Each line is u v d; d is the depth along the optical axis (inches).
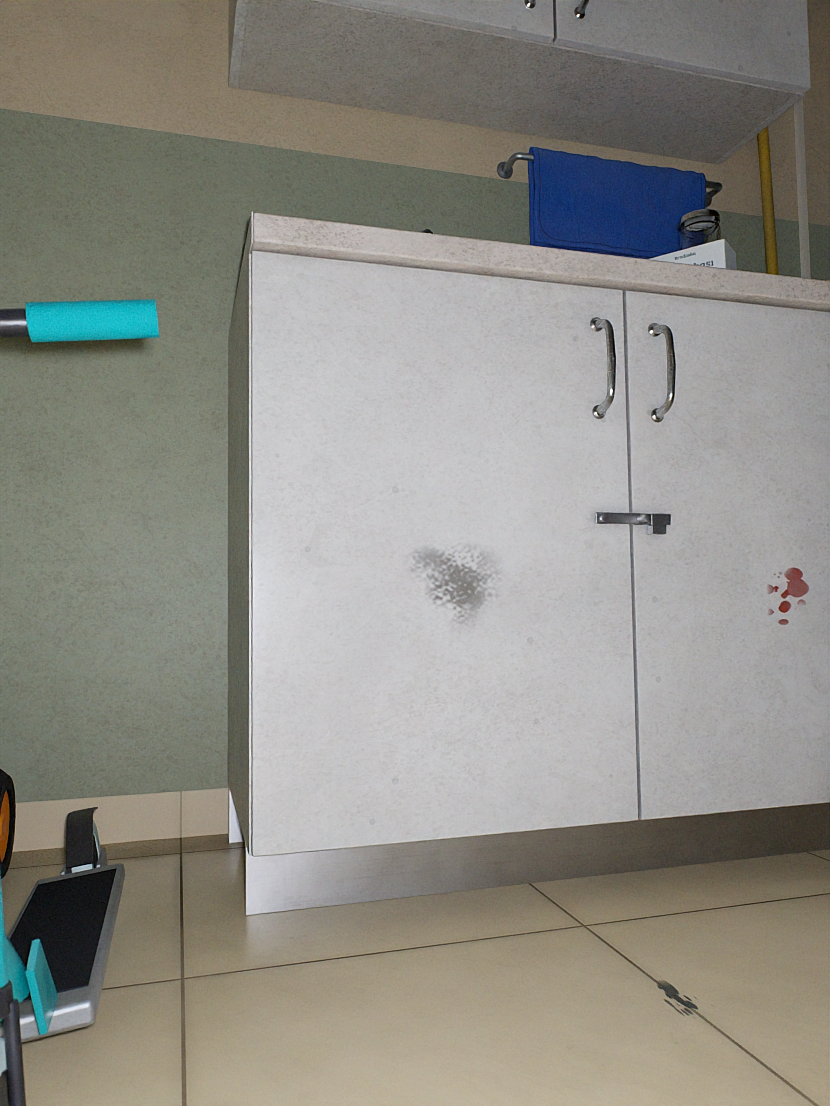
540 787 43.89
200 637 57.96
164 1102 26.07
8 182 56.37
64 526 55.96
